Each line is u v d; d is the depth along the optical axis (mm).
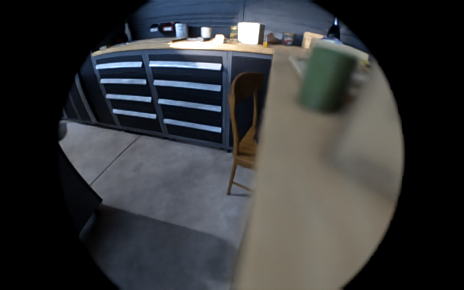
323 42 575
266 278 83
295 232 104
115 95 1397
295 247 96
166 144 1636
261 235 102
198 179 1308
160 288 732
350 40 866
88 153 1486
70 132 1771
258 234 103
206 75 1094
